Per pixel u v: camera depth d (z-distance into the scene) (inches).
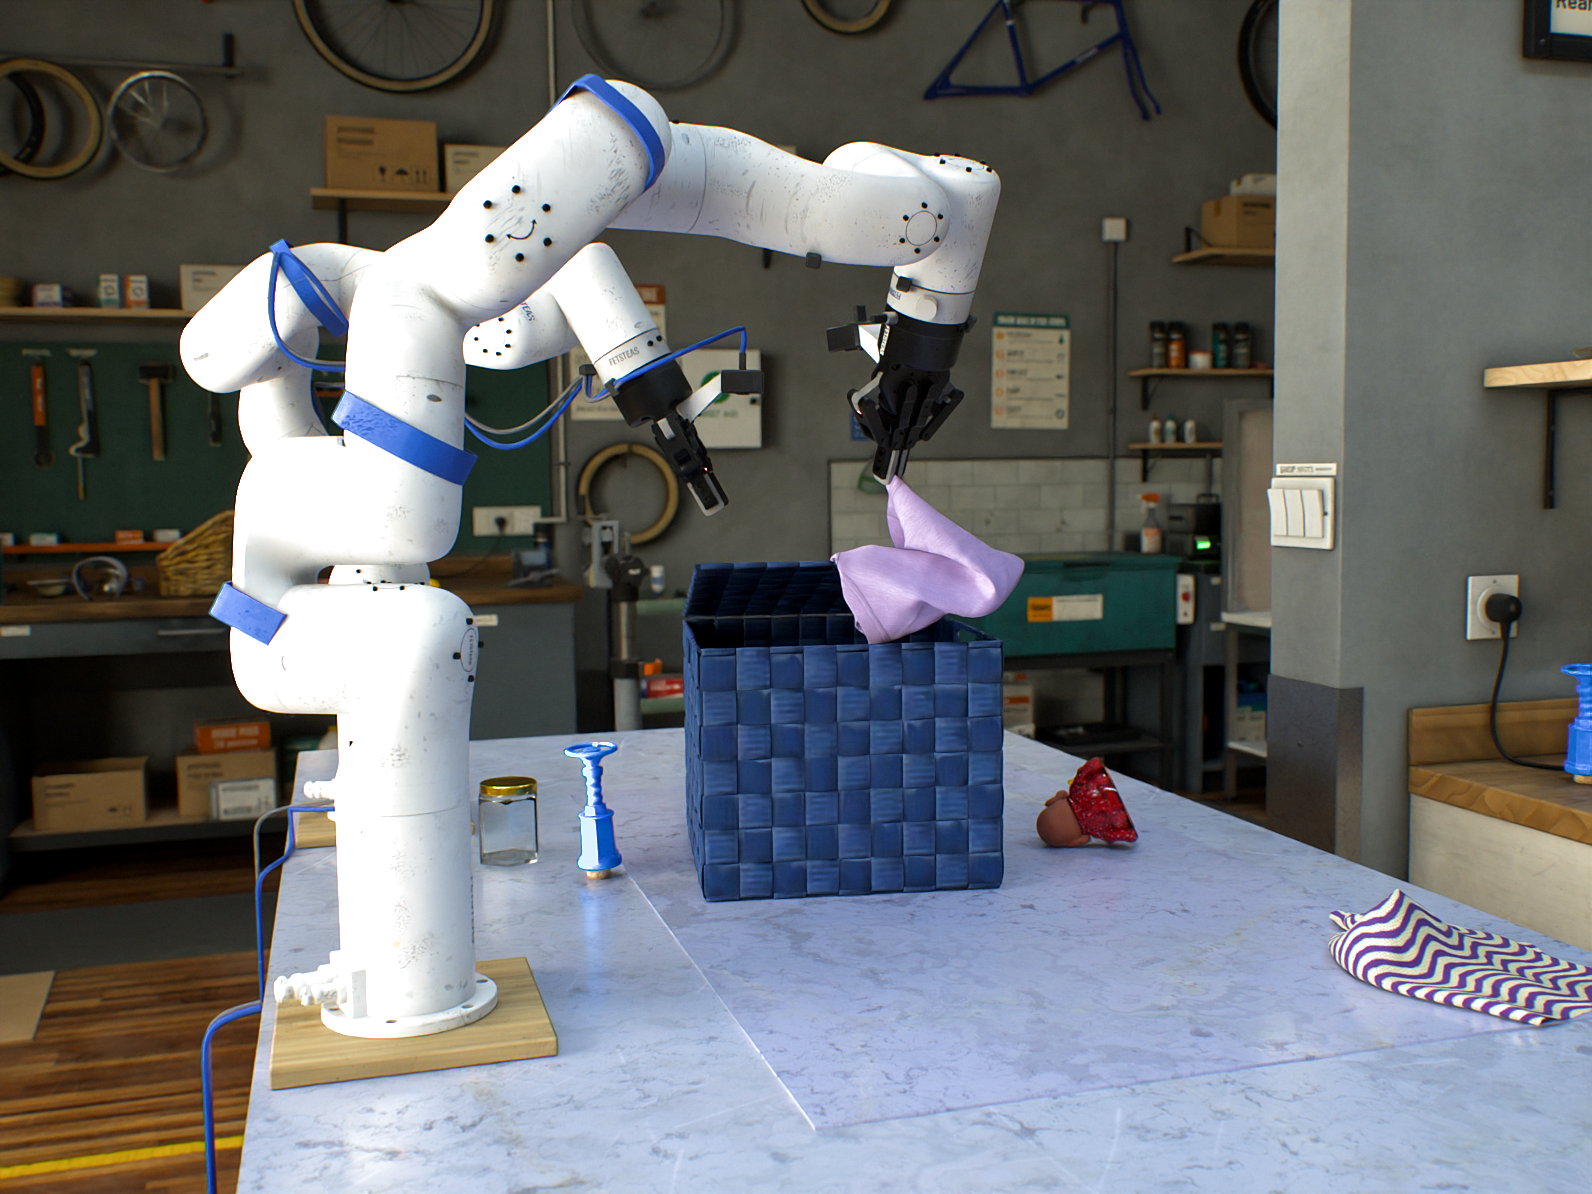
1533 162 73.83
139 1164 112.47
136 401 205.62
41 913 177.47
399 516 42.49
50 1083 127.80
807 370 234.39
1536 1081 39.70
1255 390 258.23
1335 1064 41.00
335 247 64.31
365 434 42.55
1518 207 73.77
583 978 48.79
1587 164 74.79
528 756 87.29
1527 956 49.17
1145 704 247.93
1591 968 48.27
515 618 196.49
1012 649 221.52
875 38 233.54
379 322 43.12
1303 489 74.17
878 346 54.88
